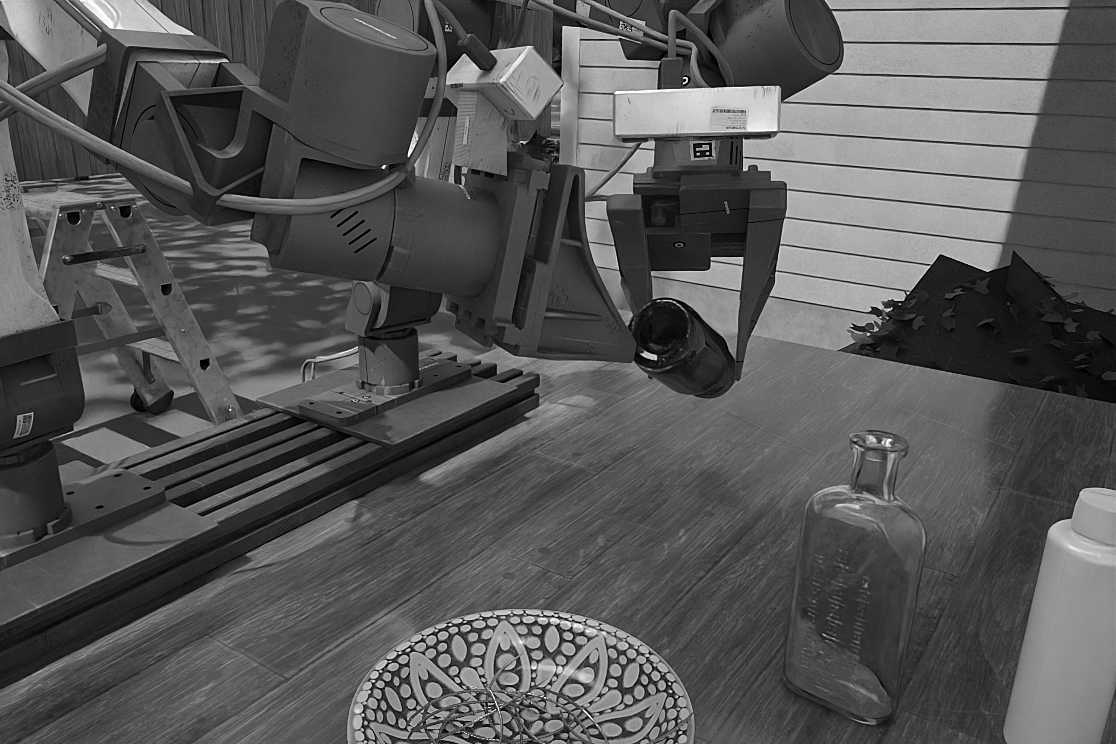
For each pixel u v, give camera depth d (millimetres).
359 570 719
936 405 1103
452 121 811
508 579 712
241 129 419
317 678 593
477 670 593
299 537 766
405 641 584
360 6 10305
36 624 607
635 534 784
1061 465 943
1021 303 1946
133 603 659
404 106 399
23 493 628
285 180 408
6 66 564
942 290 1972
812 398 1116
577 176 455
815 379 1184
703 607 681
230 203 409
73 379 624
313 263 427
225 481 784
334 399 917
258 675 595
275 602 674
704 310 4088
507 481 876
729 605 685
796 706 578
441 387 983
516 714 550
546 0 651
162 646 621
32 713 556
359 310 899
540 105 428
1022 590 714
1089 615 487
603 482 879
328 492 810
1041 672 512
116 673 593
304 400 913
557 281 482
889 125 3425
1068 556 488
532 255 515
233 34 9084
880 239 3554
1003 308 1933
